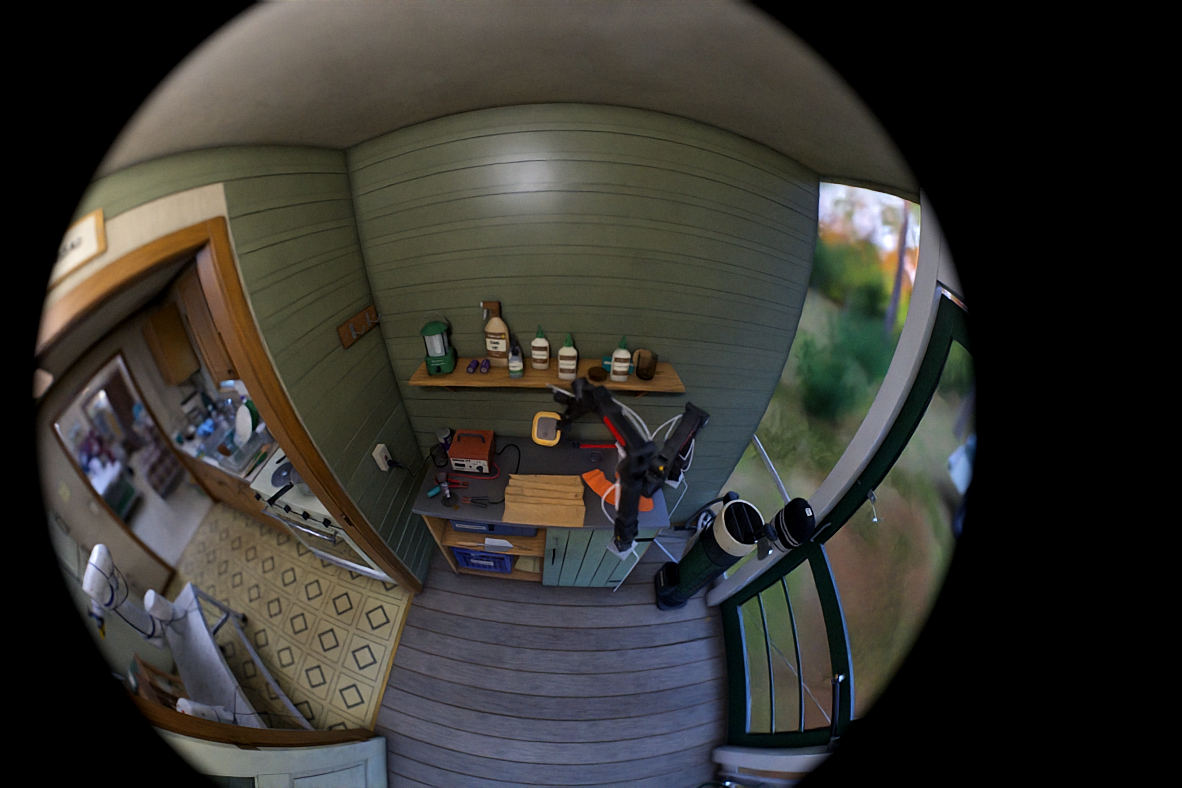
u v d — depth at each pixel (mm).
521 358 1124
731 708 627
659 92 381
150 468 1717
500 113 624
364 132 607
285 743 295
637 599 1420
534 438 1160
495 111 620
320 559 1744
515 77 408
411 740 788
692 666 973
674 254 830
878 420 349
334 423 946
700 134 519
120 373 2261
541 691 1054
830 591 437
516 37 230
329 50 150
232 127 212
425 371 1187
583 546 1162
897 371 257
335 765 369
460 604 1527
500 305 1084
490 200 837
